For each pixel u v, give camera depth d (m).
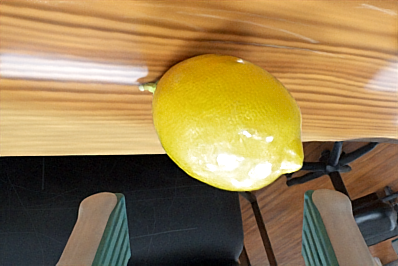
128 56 0.233
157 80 0.255
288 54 0.267
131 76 0.247
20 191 0.405
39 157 0.423
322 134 0.372
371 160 2.859
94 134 0.285
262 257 4.313
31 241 0.398
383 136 0.408
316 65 0.285
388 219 2.137
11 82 0.228
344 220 0.144
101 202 0.154
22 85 0.231
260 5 0.227
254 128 0.207
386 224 2.213
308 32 0.255
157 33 0.224
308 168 2.324
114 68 0.238
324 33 0.259
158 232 0.451
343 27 0.259
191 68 0.222
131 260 0.437
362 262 0.129
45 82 0.234
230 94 0.210
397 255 5.995
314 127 0.358
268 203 3.062
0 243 0.388
